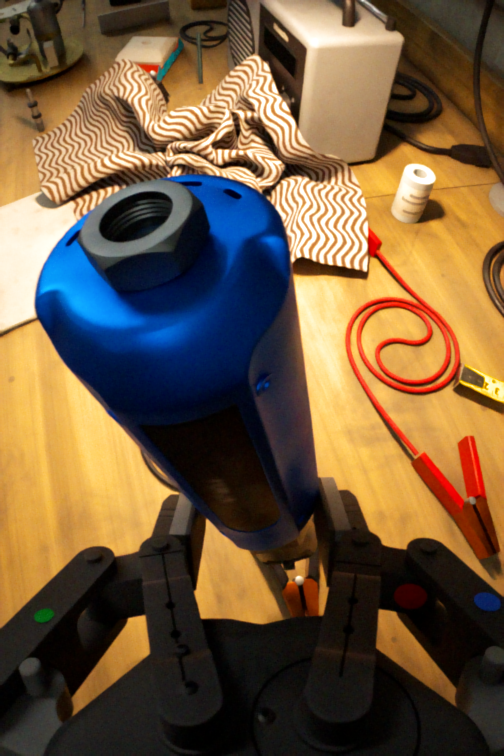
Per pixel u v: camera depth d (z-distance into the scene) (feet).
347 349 1.207
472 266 1.377
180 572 0.379
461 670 0.321
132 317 0.203
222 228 0.224
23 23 2.212
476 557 0.981
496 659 0.269
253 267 0.211
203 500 0.341
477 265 1.381
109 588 0.388
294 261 1.354
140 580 0.396
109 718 0.245
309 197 1.354
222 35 2.058
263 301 0.213
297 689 0.267
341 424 1.124
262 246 0.217
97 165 1.344
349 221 1.342
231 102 1.532
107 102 1.448
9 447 1.071
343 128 1.399
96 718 0.244
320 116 1.332
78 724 0.239
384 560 0.408
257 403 0.239
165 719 0.220
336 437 1.108
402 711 0.244
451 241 1.423
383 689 0.261
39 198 1.434
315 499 0.498
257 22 1.380
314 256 1.281
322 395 1.158
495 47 1.552
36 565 0.949
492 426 1.130
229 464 0.281
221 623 0.330
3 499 1.012
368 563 0.382
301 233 1.292
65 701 0.285
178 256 0.199
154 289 0.210
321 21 1.165
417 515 1.025
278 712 0.251
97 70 1.900
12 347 1.199
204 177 0.251
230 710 0.250
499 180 1.598
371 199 1.496
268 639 0.310
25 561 0.951
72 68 1.918
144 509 1.018
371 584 0.334
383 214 1.464
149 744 0.229
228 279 0.205
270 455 0.294
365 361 1.192
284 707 0.254
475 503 0.980
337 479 1.061
